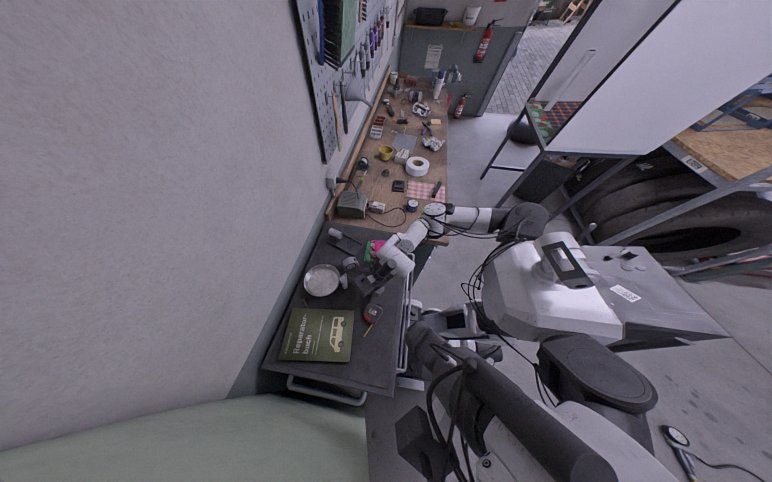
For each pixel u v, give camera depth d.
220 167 0.426
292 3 0.589
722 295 2.001
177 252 0.376
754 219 1.573
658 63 1.306
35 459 0.258
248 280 0.572
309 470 0.276
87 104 0.269
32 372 0.277
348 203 1.091
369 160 1.482
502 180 2.850
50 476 0.229
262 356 0.736
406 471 1.254
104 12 0.279
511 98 4.351
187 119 0.359
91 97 0.271
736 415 1.550
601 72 1.960
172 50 0.336
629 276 0.514
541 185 2.409
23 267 0.251
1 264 0.242
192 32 0.360
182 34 0.347
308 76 0.706
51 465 0.246
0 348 0.255
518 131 3.315
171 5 0.335
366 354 0.721
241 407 0.521
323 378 0.682
